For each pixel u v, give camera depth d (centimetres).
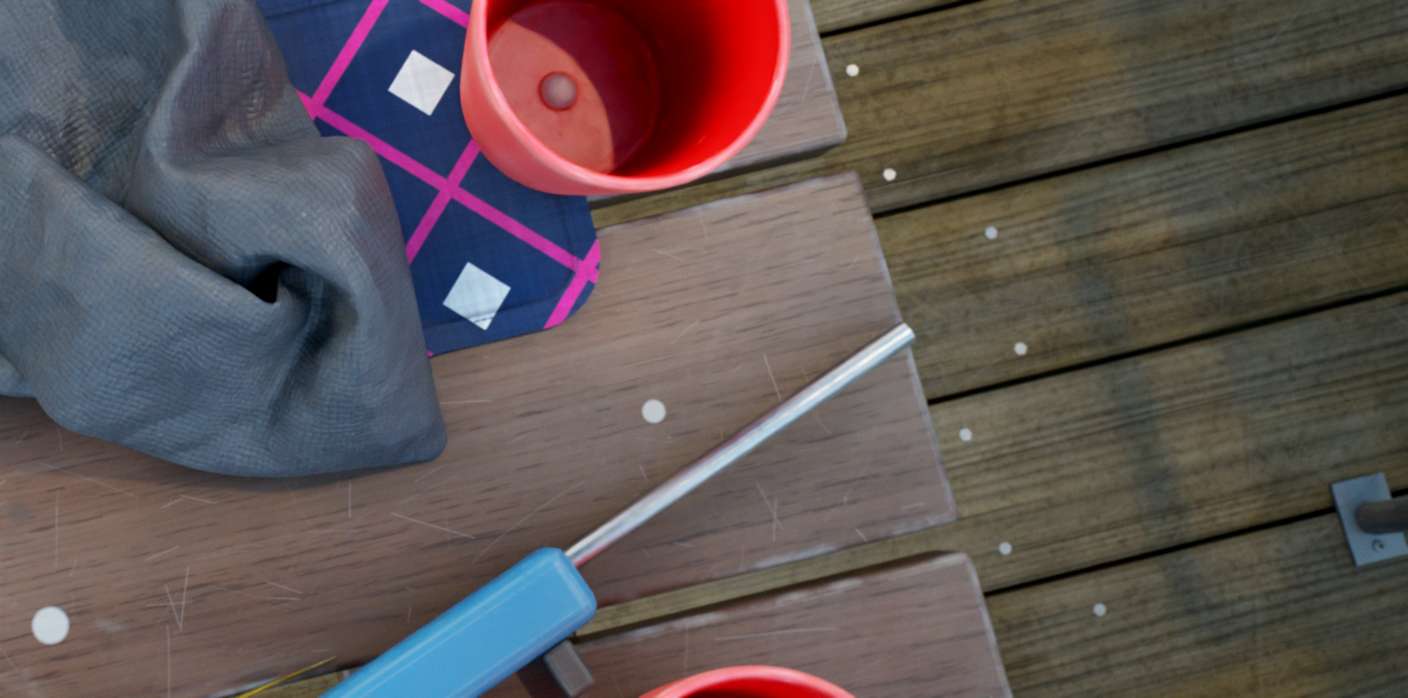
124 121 73.7
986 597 143.5
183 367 68.1
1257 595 142.7
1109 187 147.6
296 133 73.5
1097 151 148.1
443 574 72.0
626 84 74.1
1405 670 141.9
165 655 71.5
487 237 73.7
